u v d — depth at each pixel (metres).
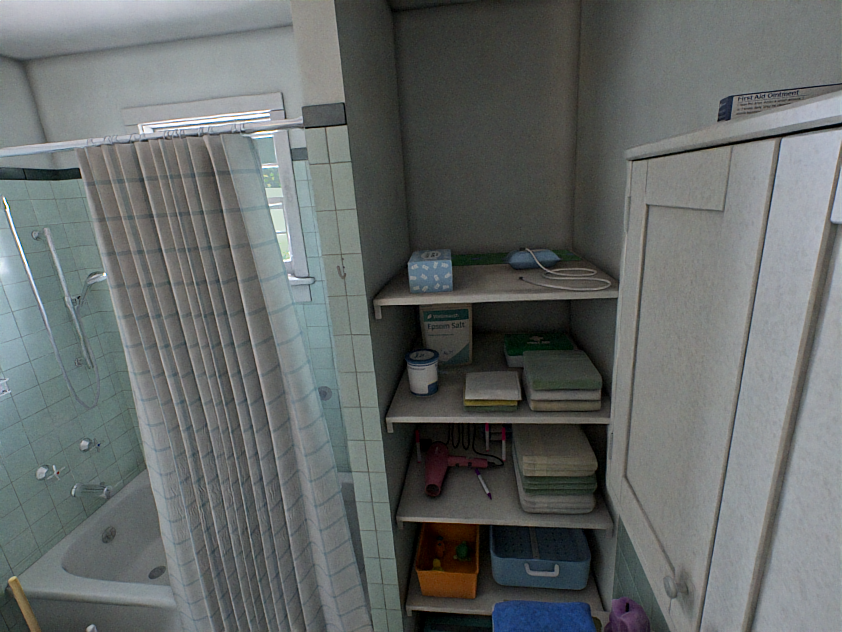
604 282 1.124
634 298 0.572
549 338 1.542
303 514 1.345
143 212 1.069
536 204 1.691
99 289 2.051
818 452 0.271
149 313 1.138
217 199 1.063
